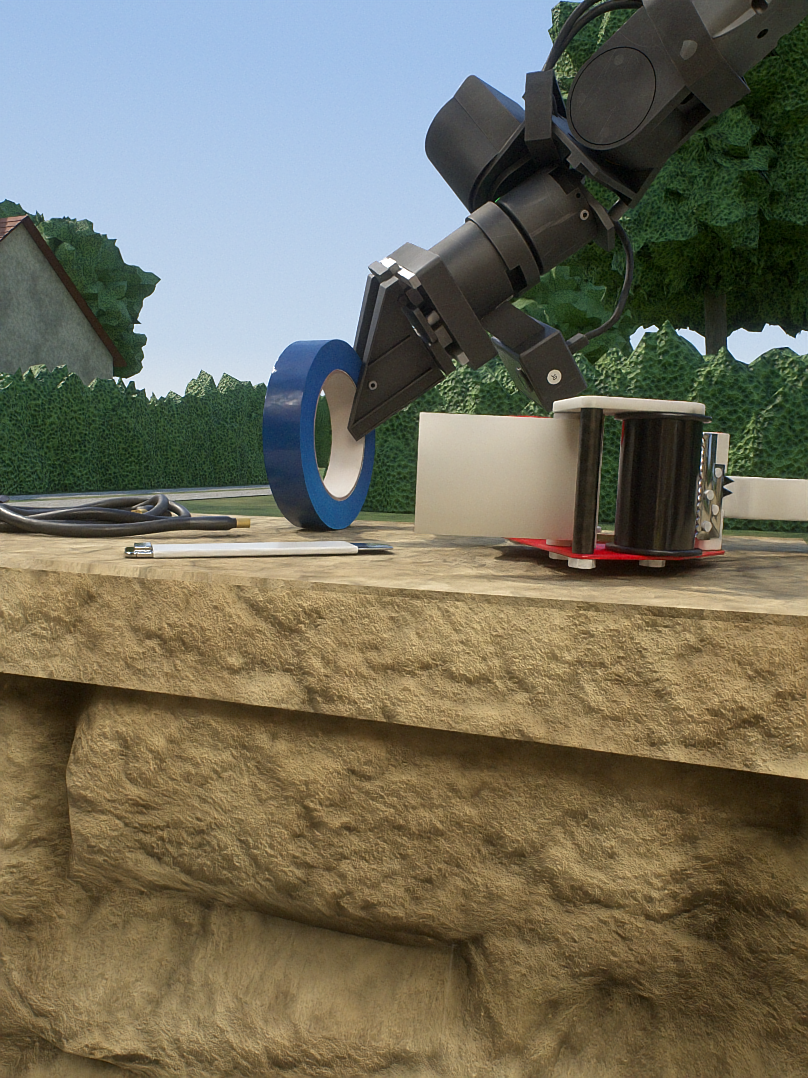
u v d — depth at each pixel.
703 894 0.291
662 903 0.289
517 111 0.565
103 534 0.461
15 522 0.466
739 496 0.412
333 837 0.328
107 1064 0.395
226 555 0.389
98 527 0.460
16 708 0.391
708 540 0.372
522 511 0.352
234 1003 0.348
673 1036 0.303
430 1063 0.312
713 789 0.278
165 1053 0.361
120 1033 0.365
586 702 0.269
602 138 0.511
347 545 0.411
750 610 0.268
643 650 0.260
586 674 0.268
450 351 0.550
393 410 0.573
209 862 0.355
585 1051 0.304
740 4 0.456
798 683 0.245
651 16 0.479
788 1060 0.282
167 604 0.324
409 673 0.290
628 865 0.287
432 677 0.287
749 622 0.266
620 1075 0.297
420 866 0.322
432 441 0.349
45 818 0.393
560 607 0.287
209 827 0.352
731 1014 0.299
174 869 0.363
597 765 0.290
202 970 0.365
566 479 0.351
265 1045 0.337
